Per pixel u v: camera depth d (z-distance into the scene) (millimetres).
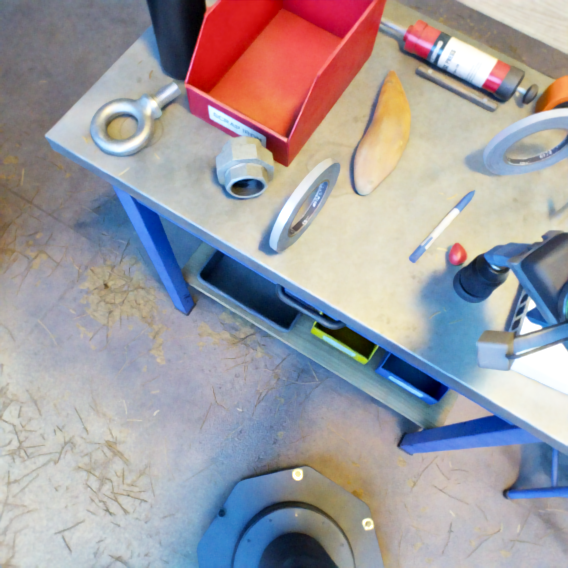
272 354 1487
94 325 1489
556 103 696
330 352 1305
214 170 692
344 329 1323
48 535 1304
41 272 1534
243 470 1380
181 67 705
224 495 1357
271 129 643
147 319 1503
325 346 1309
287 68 749
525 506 1385
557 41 727
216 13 633
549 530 1368
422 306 643
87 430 1392
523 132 616
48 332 1476
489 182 707
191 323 1505
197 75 673
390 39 781
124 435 1393
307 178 549
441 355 623
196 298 1531
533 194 704
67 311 1499
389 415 1446
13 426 1382
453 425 1059
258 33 761
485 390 612
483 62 721
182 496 1351
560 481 1411
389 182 699
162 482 1360
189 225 677
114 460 1370
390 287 649
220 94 728
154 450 1385
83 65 1788
